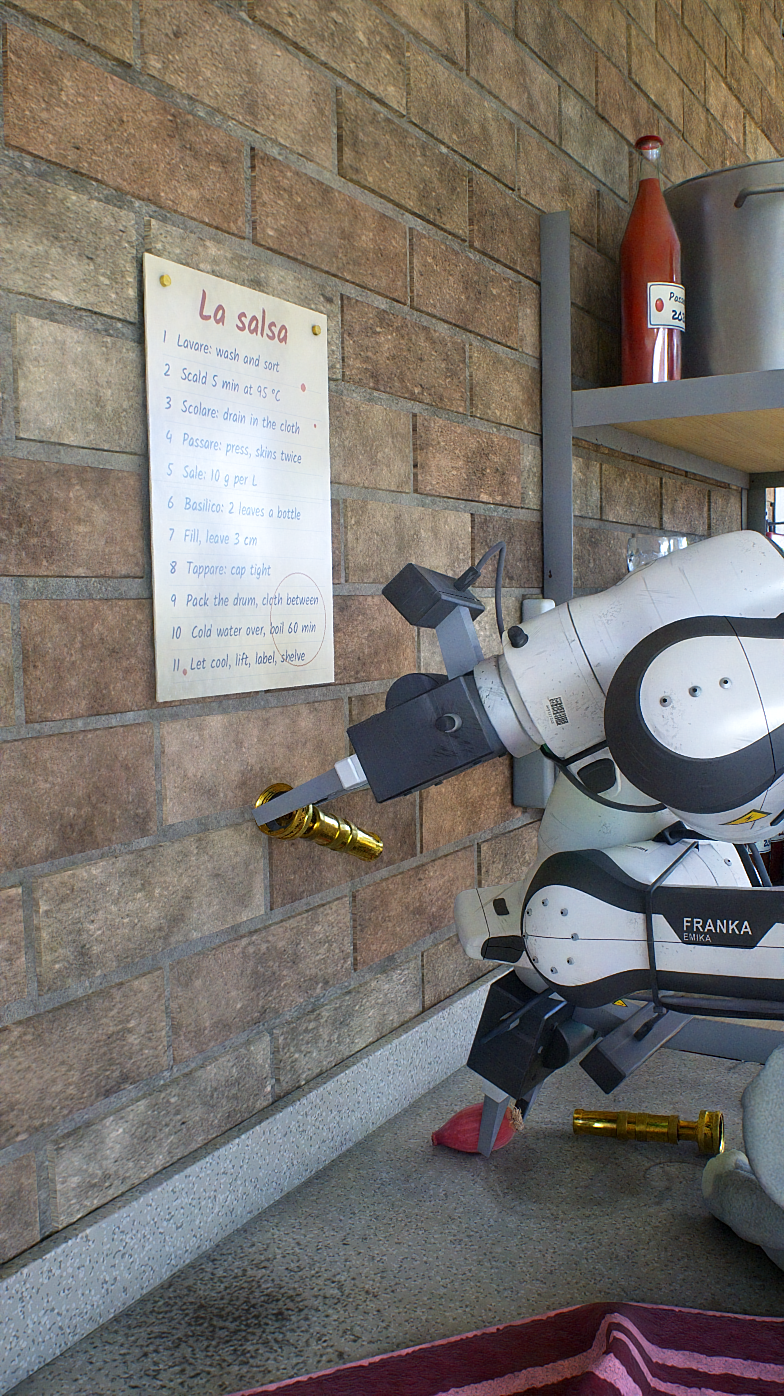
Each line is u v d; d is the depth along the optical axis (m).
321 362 0.963
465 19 1.182
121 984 0.798
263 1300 0.787
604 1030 0.896
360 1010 1.057
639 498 1.646
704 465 1.874
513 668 0.719
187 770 0.850
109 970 0.786
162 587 0.809
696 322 1.379
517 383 1.300
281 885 0.951
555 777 1.301
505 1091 0.913
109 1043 0.788
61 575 0.740
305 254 0.953
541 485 1.361
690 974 0.685
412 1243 0.858
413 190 1.093
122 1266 0.776
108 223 0.765
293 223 0.938
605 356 1.524
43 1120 0.739
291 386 0.929
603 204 1.504
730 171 1.328
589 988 0.736
